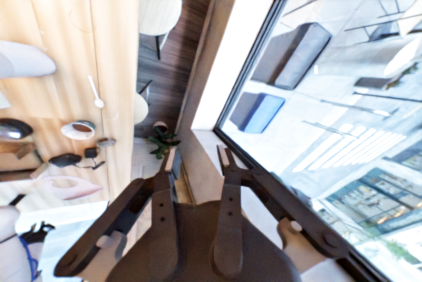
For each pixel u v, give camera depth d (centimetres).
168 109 163.3
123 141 60.0
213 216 7.1
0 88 36.6
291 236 6.4
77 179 65.2
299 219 6.5
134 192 9.0
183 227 6.8
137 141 165.8
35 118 43.7
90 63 39.3
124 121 54.1
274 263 5.3
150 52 121.0
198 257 5.6
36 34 32.6
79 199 75.1
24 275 40.6
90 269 6.0
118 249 6.8
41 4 30.1
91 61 39.0
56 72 38.2
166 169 10.9
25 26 31.3
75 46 36.0
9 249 40.5
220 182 70.3
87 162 61.0
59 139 50.4
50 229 60.3
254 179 9.2
